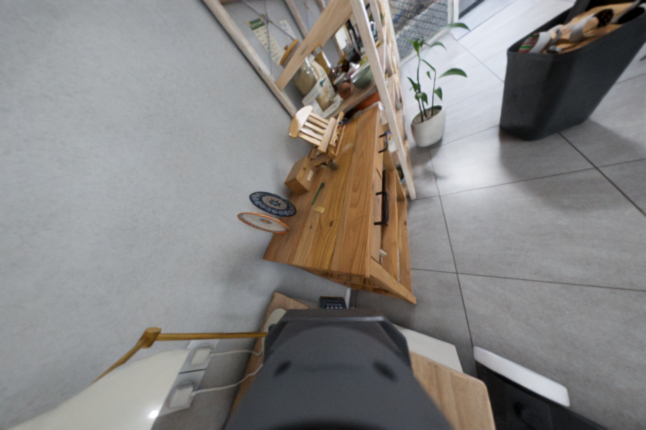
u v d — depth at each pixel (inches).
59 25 11.66
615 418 15.20
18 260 9.42
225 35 23.37
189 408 14.70
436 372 8.92
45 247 10.21
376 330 3.73
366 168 17.46
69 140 11.50
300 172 23.05
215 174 19.65
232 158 21.72
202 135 19.04
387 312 34.41
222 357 17.49
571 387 17.55
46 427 3.55
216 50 21.91
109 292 12.06
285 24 36.41
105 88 13.25
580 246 22.31
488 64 54.28
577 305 20.06
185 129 17.69
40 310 9.76
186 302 15.72
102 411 3.80
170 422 13.58
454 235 33.82
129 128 14.14
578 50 21.03
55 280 10.33
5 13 9.92
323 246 15.17
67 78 11.73
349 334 2.33
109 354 11.63
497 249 28.14
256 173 24.53
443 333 27.01
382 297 36.75
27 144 10.14
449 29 89.91
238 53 24.83
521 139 34.96
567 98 25.86
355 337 2.27
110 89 13.48
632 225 20.31
